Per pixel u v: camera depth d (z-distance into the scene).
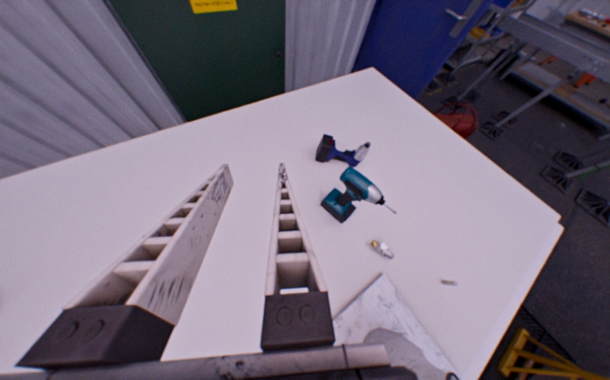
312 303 0.052
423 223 0.654
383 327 0.472
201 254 0.088
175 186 0.610
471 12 1.059
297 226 0.080
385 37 1.618
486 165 0.842
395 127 0.897
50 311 0.423
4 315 0.410
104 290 0.058
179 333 0.432
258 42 0.960
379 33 1.661
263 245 0.552
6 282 0.439
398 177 0.744
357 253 0.574
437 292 0.546
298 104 0.894
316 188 0.672
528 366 1.081
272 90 1.257
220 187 0.113
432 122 0.952
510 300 0.563
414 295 0.534
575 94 2.560
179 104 0.986
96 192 0.569
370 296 0.504
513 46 1.871
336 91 0.985
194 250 0.082
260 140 0.753
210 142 0.717
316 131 0.817
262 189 0.643
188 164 0.657
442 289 0.552
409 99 1.031
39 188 0.554
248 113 0.822
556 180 1.982
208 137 0.728
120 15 0.636
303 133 0.802
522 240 0.669
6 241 0.479
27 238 0.488
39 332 0.404
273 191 0.645
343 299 0.507
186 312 0.452
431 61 1.337
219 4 0.757
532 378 1.094
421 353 0.386
